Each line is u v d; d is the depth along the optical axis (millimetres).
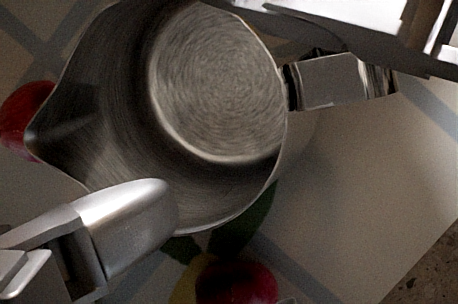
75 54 325
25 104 412
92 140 369
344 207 426
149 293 452
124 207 268
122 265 269
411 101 412
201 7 422
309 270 434
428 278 1195
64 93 339
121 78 412
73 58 326
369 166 421
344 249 430
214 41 423
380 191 422
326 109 420
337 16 193
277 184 430
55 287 250
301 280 436
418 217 420
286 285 438
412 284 1201
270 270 438
